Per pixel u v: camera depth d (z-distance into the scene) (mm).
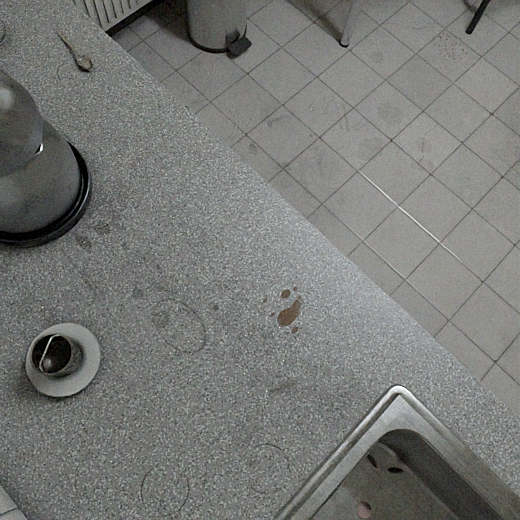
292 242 850
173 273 820
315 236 856
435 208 1905
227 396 762
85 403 747
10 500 689
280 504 717
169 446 734
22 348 768
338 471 734
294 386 772
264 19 2157
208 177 881
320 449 745
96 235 834
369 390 777
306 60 2098
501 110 2073
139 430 739
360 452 744
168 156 890
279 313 808
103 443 730
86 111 911
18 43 951
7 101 621
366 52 2131
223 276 823
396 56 2133
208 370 773
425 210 1900
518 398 1689
